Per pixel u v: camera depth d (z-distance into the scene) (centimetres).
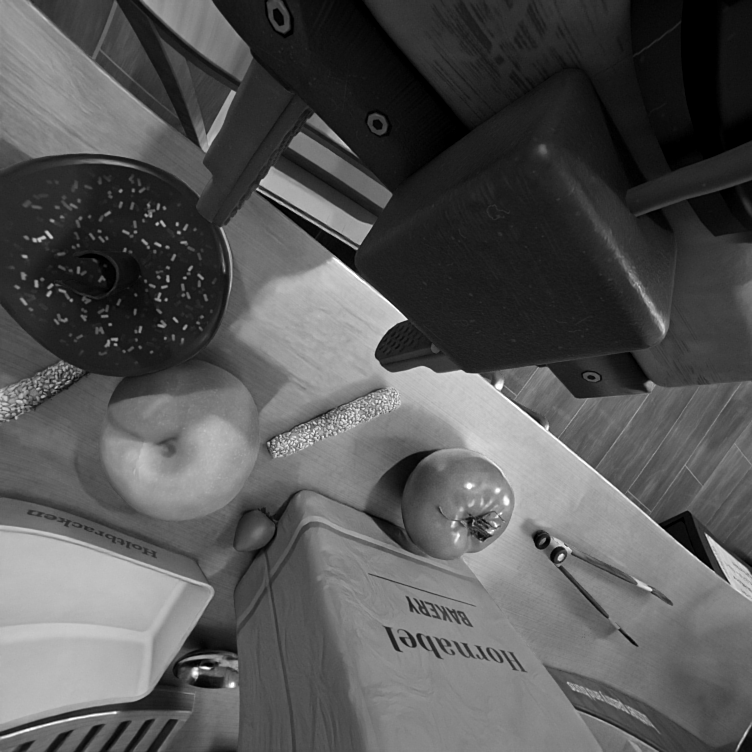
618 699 51.1
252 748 18.4
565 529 39.3
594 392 10.1
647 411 182.2
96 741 27.2
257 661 21.8
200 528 26.9
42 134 18.7
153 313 15.8
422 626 21.4
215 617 29.3
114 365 15.8
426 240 5.3
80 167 13.6
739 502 238.7
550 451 35.5
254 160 10.3
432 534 26.4
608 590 45.5
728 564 81.3
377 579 23.3
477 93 5.4
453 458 27.5
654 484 200.7
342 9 5.3
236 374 24.9
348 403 27.9
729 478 227.1
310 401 27.0
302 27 5.7
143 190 14.4
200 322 16.5
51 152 18.9
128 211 14.5
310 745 15.5
